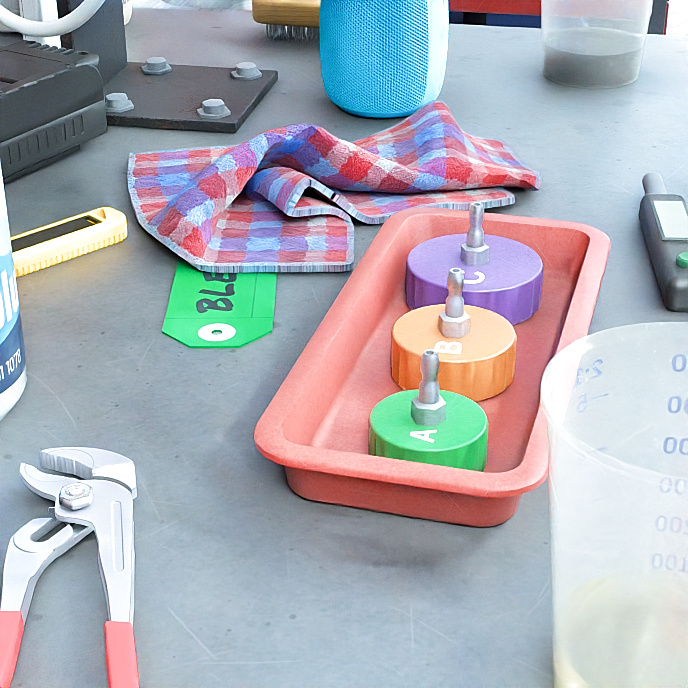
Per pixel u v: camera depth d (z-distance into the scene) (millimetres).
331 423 620
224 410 636
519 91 1031
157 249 790
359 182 829
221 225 808
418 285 701
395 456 566
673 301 713
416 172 827
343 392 642
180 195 785
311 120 978
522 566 535
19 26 824
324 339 632
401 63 947
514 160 893
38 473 571
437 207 822
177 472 592
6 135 850
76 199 855
